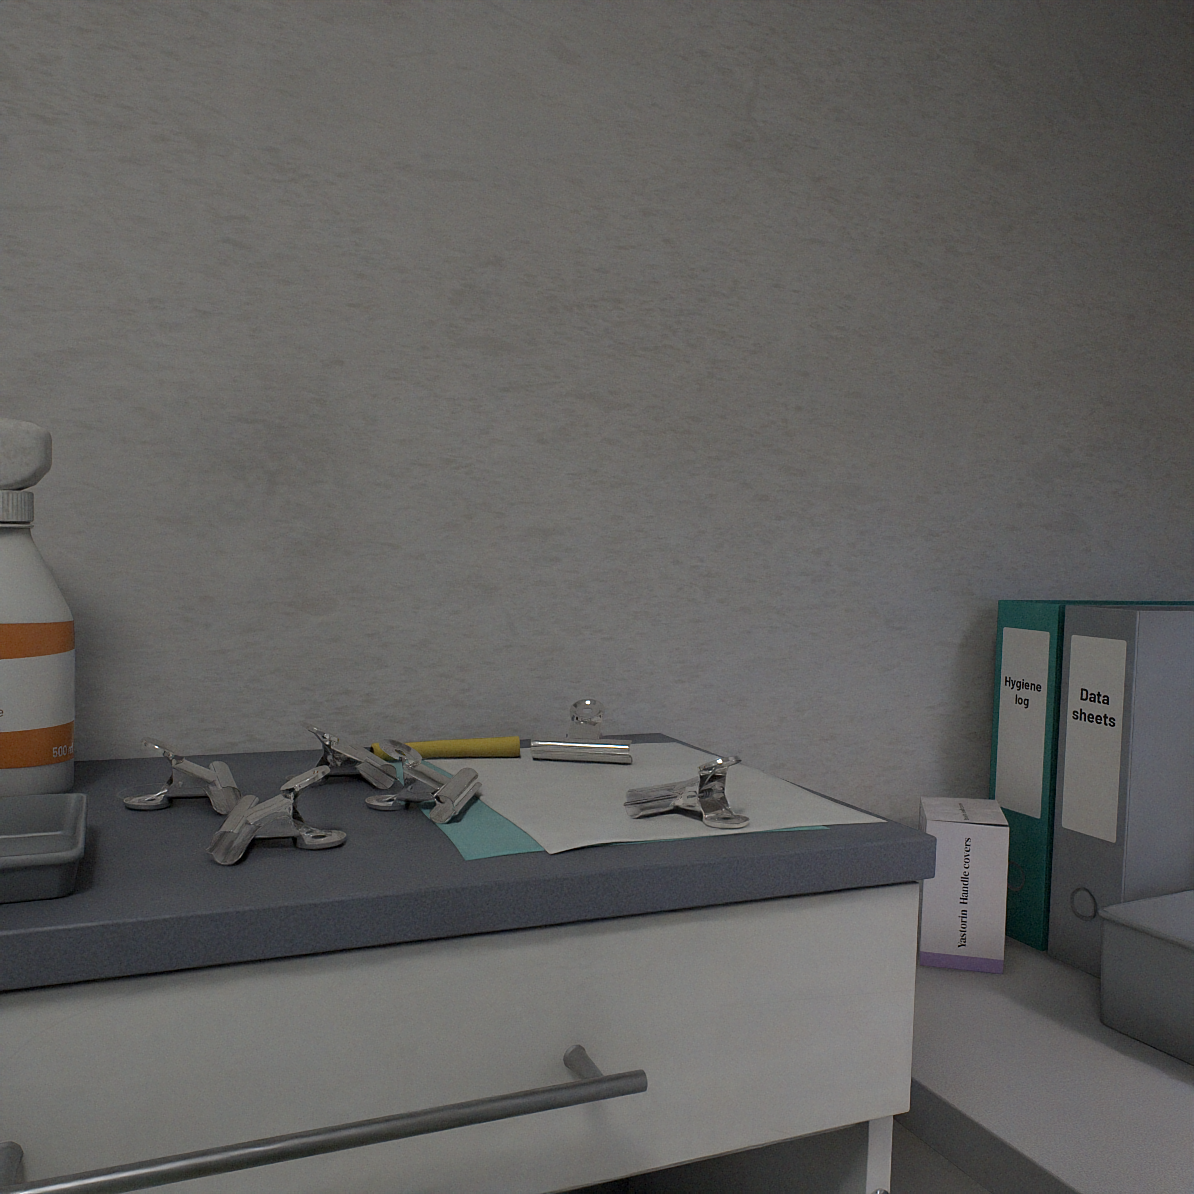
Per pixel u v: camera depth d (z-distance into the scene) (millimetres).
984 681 1107
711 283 957
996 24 1062
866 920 630
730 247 962
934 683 1082
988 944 957
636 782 753
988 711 1111
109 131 763
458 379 872
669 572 958
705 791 659
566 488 915
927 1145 787
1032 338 1104
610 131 910
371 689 860
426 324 859
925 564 1068
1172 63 1156
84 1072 469
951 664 1089
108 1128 474
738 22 951
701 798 657
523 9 875
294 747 839
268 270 810
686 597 966
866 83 1007
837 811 689
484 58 865
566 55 891
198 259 791
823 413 1011
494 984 541
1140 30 1136
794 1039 615
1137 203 1149
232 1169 458
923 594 1070
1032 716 1024
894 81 1019
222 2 787
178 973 482
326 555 840
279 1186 505
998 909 954
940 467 1068
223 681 815
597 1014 565
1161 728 939
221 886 511
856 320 1019
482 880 531
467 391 876
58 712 664
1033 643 1023
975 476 1086
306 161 816
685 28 932
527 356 894
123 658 787
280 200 811
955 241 1058
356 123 829
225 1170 457
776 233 979
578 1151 565
